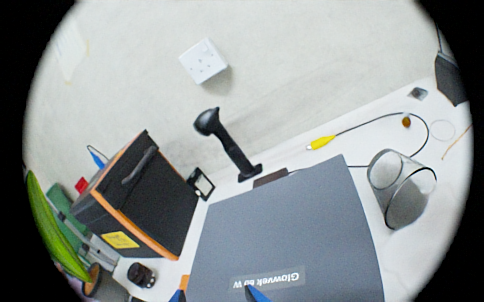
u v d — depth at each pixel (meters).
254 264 0.279
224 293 0.255
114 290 0.311
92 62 0.476
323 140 0.428
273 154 0.528
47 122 0.631
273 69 0.472
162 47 0.456
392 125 0.353
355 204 0.264
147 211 0.376
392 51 0.392
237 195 0.442
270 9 0.390
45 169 0.864
